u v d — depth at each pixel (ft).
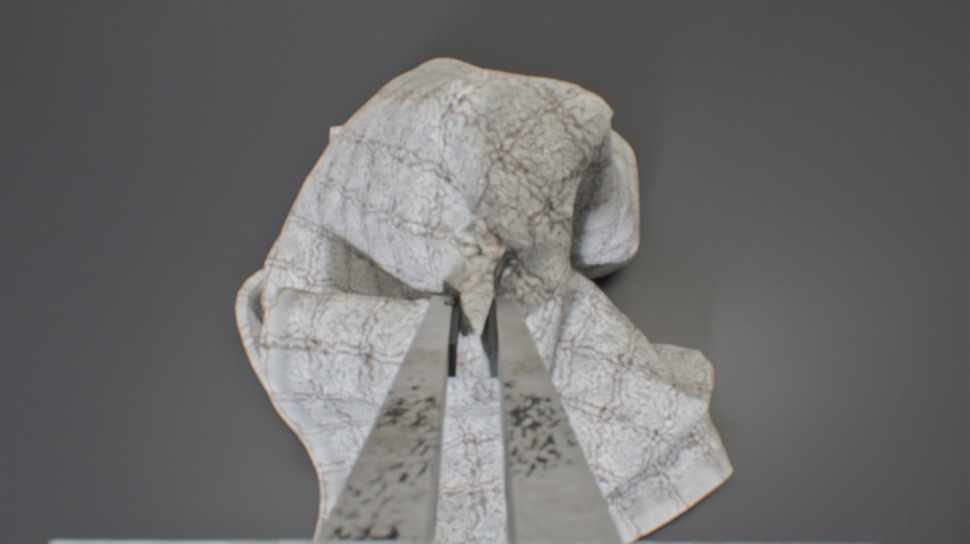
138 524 0.795
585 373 0.775
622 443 0.747
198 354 0.889
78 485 0.811
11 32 1.119
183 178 1.007
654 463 0.825
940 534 0.825
